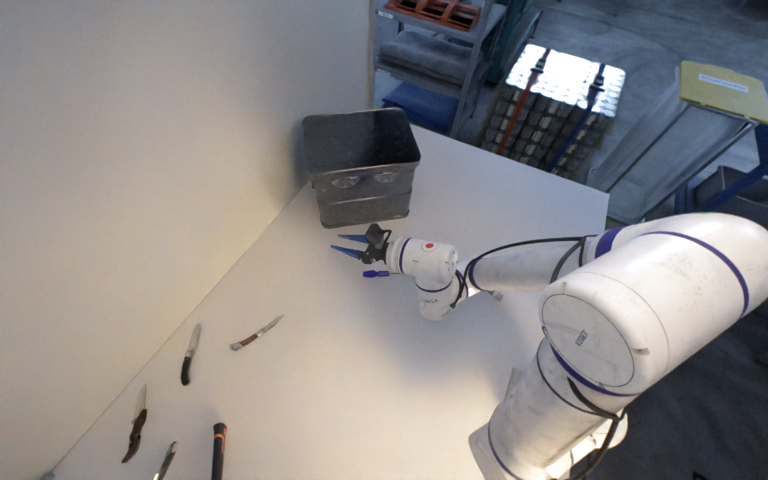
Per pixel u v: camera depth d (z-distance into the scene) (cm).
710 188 222.1
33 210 61.0
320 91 130.1
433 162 160.1
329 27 118.8
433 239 134.5
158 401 98.2
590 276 31.6
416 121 275.8
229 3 79.7
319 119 122.5
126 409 96.7
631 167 204.8
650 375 27.3
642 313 27.7
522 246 134.1
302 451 92.4
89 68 60.0
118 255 80.2
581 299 30.5
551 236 137.4
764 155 181.2
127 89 67.1
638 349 27.9
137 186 77.4
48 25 52.9
